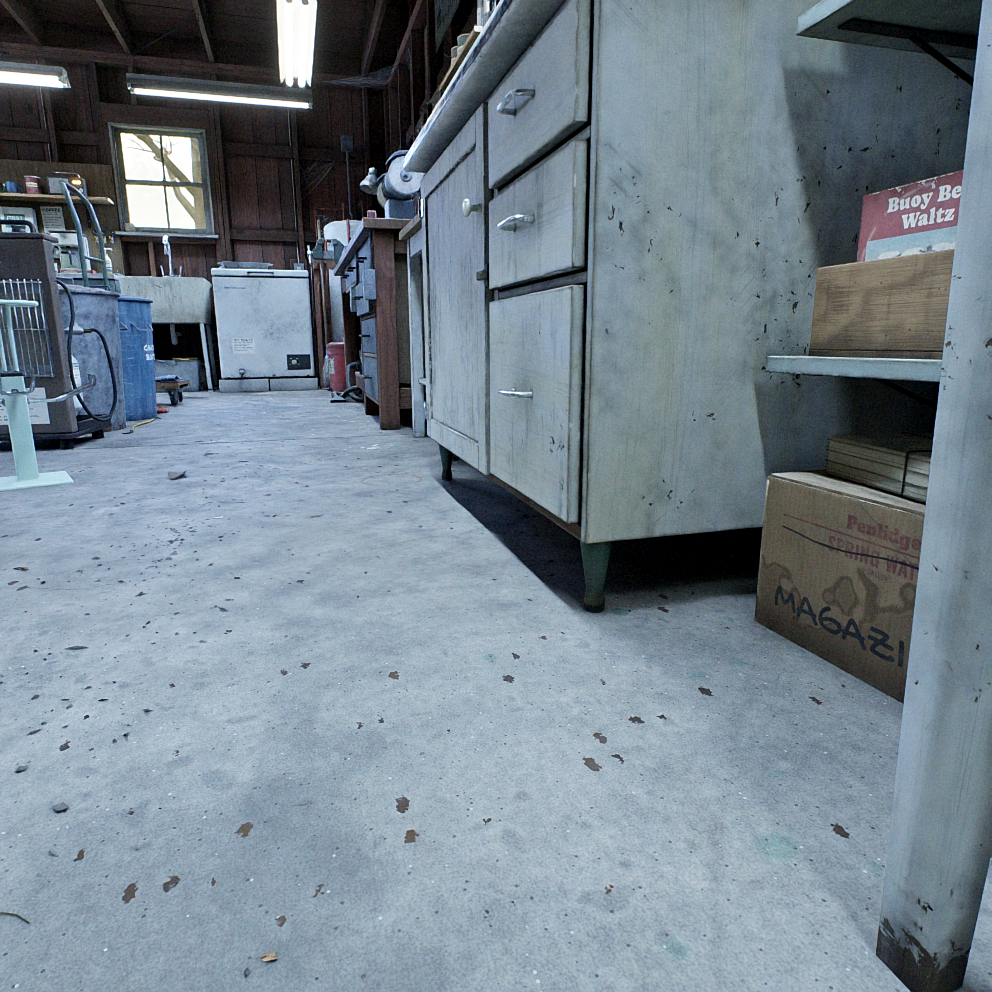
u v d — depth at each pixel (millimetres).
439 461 2174
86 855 509
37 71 4347
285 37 3918
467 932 440
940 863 371
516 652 836
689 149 832
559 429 921
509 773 602
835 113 877
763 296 904
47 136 5219
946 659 357
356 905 462
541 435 991
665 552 1225
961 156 945
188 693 743
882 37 808
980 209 320
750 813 549
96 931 443
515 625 915
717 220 862
